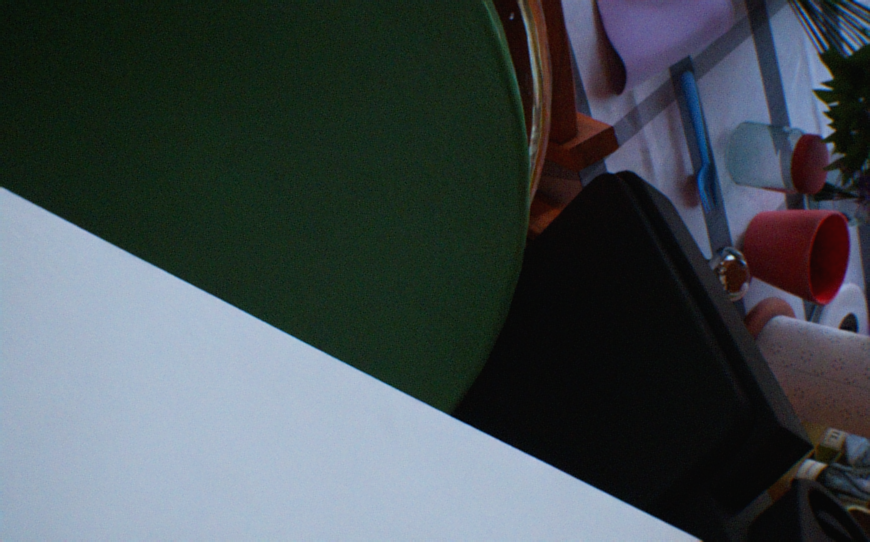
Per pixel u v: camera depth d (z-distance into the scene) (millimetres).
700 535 91
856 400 1245
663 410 98
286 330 92
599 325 109
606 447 101
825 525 91
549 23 866
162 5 83
